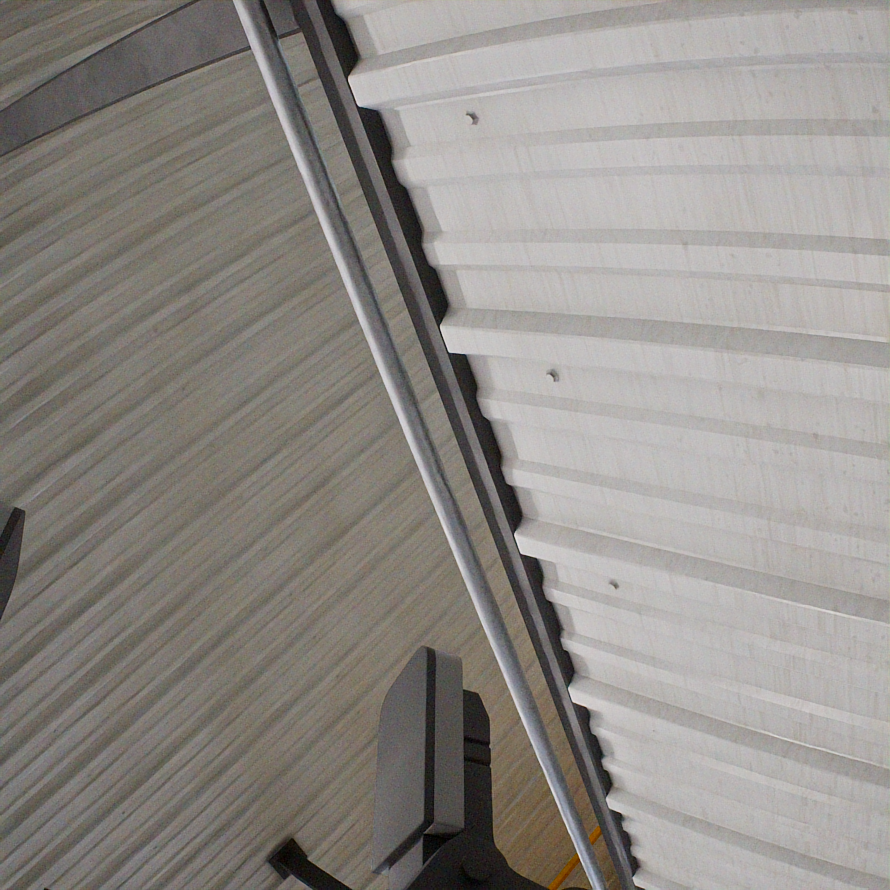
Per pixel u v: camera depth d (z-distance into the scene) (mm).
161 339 3339
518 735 5319
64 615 3185
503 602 5021
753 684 943
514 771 5330
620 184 692
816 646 842
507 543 1058
